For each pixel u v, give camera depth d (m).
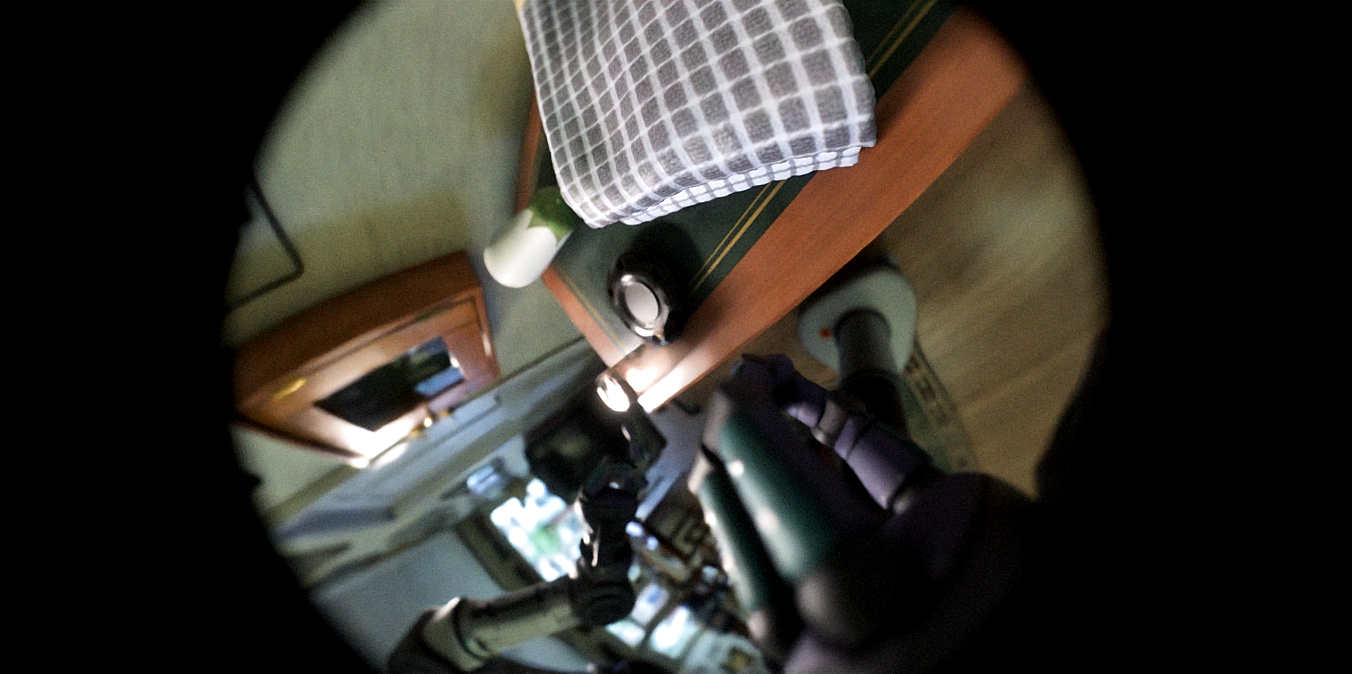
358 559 0.532
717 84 0.053
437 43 0.081
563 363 1.336
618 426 1.428
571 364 1.416
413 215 0.196
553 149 0.097
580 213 0.119
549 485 1.206
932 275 0.573
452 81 0.121
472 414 0.897
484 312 0.325
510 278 0.234
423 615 0.087
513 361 0.694
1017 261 0.332
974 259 0.448
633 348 0.251
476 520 3.648
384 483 0.569
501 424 1.294
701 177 0.084
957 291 0.524
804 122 0.050
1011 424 0.434
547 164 0.214
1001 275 0.389
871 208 0.087
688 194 0.116
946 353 0.611
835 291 0.641
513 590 3.168
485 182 0.248
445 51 0.092
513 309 0.514
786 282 0.132
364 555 0.581
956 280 0.516
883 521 0.163
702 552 1.943
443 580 1.749
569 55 0.071
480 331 0.349
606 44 0.062
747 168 0.074
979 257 0.432
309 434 0.124
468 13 0.075
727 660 2.779
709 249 0.153
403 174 0.153
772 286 0.139
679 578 2.151
